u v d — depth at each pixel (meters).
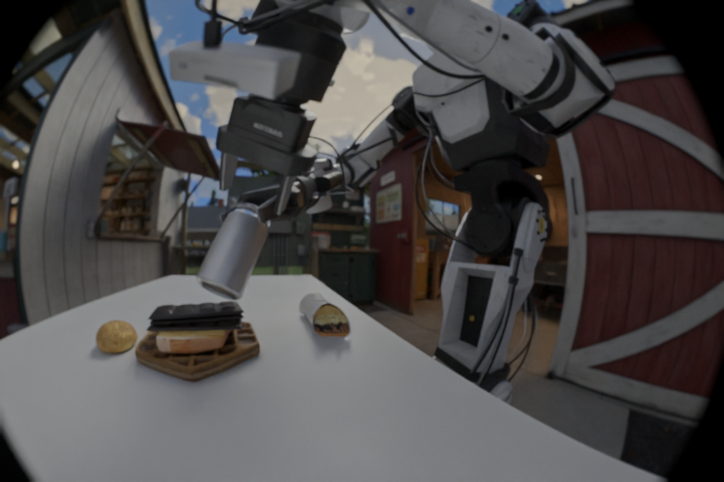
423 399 0.177
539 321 2.214
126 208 2.090
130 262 1.370
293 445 0.119
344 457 0.111
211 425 0.121
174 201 2.389
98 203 0.837
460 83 0.276
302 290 0.712
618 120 0.439
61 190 0.434
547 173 3.133
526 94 0.119
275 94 0.094
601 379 0.637
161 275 2.079
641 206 0.456
